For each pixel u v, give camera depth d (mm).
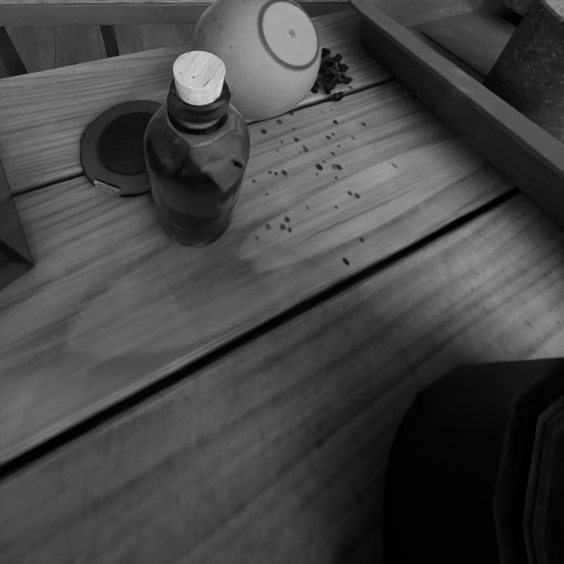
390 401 107
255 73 146
